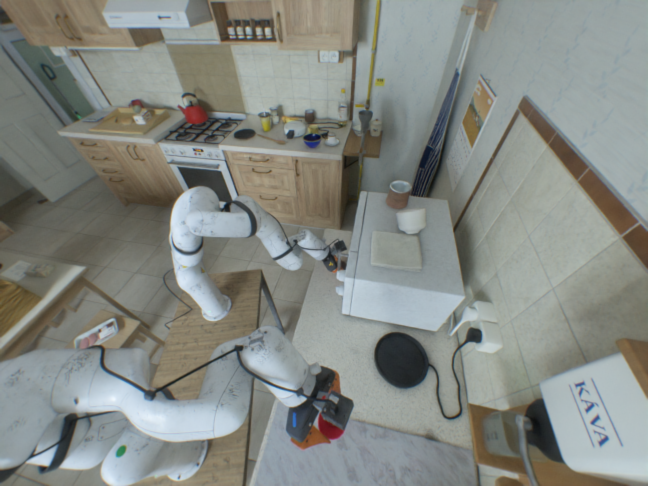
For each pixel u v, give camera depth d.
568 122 0.534
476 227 0.880
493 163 0.823
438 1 1.539
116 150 2.258
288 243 0.848
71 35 1.827
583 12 0.537
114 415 0.495
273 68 1.999
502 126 0.818
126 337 1.384
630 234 0.368
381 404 0.763
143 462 0.531
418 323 0.877
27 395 0.306
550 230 0.528
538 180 0.589
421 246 0.831
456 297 0.712
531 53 0.712
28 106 2.621
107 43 1.816
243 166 2.089
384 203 0.986
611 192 0.407
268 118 2.000
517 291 0.606
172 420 0.311
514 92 0.774
